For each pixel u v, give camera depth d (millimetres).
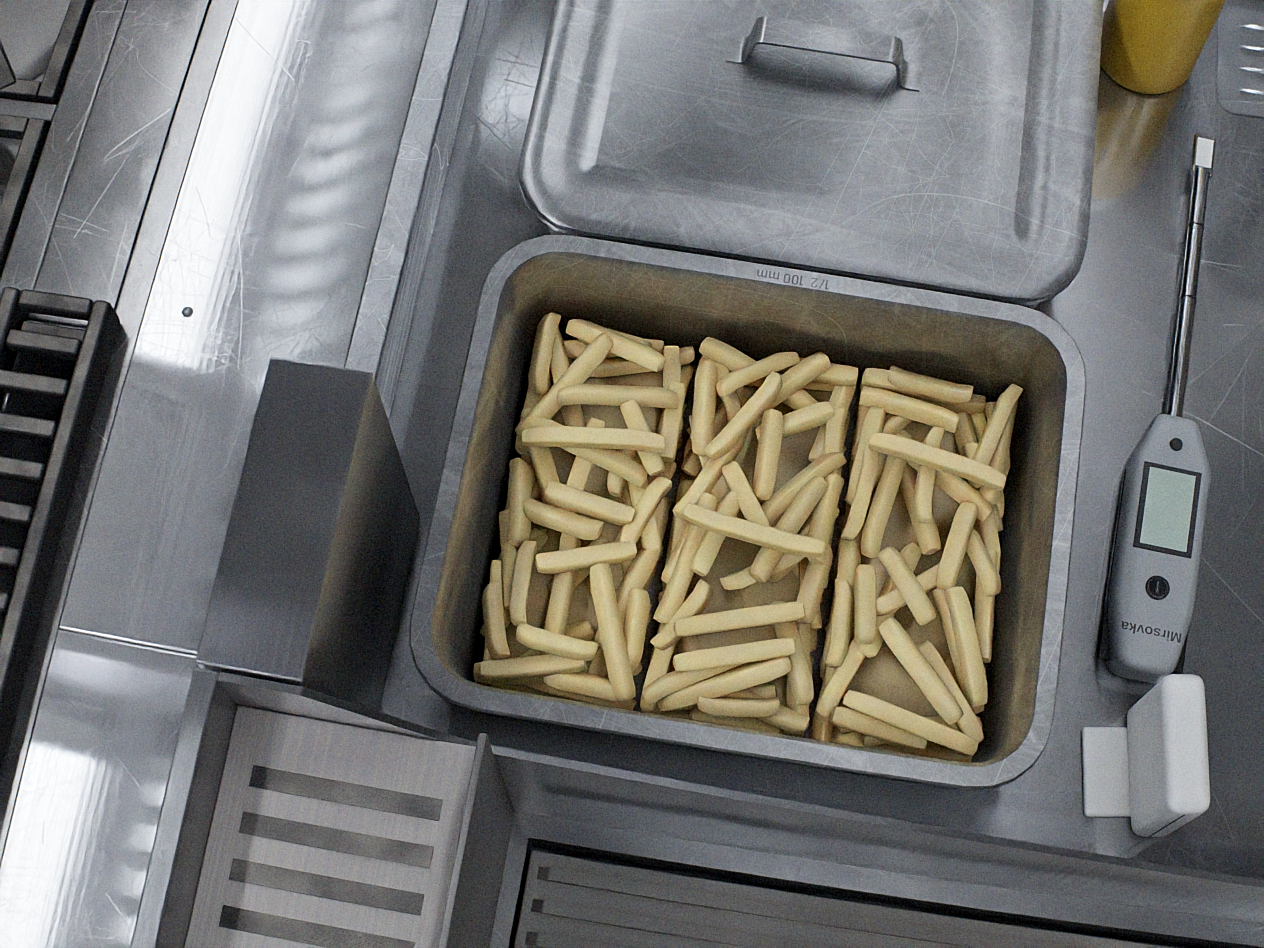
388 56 1192
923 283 1046
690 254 1016
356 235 1149
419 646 943
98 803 1030
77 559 1079
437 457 1084
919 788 1018
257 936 831
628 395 1025
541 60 1174
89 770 1036
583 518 1003
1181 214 1137
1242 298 1118
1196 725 944
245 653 828
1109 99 1165
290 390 871
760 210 1063
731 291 1021
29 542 1066
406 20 1202
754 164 1070
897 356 1052
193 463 1099
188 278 1139
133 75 1207
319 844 845
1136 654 1015
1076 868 911
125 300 1151
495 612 991
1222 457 1083
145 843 1023
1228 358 1105
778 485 1044
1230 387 1098
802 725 981
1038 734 927
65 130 1193
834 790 1018
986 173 1068
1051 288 1044
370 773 857
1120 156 1151
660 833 1004
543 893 1007
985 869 952
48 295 1121
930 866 969
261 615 834
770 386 1026
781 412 1059
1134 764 1003
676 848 1008
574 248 1017
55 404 1215
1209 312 1115
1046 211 1063
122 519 1087
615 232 1055
